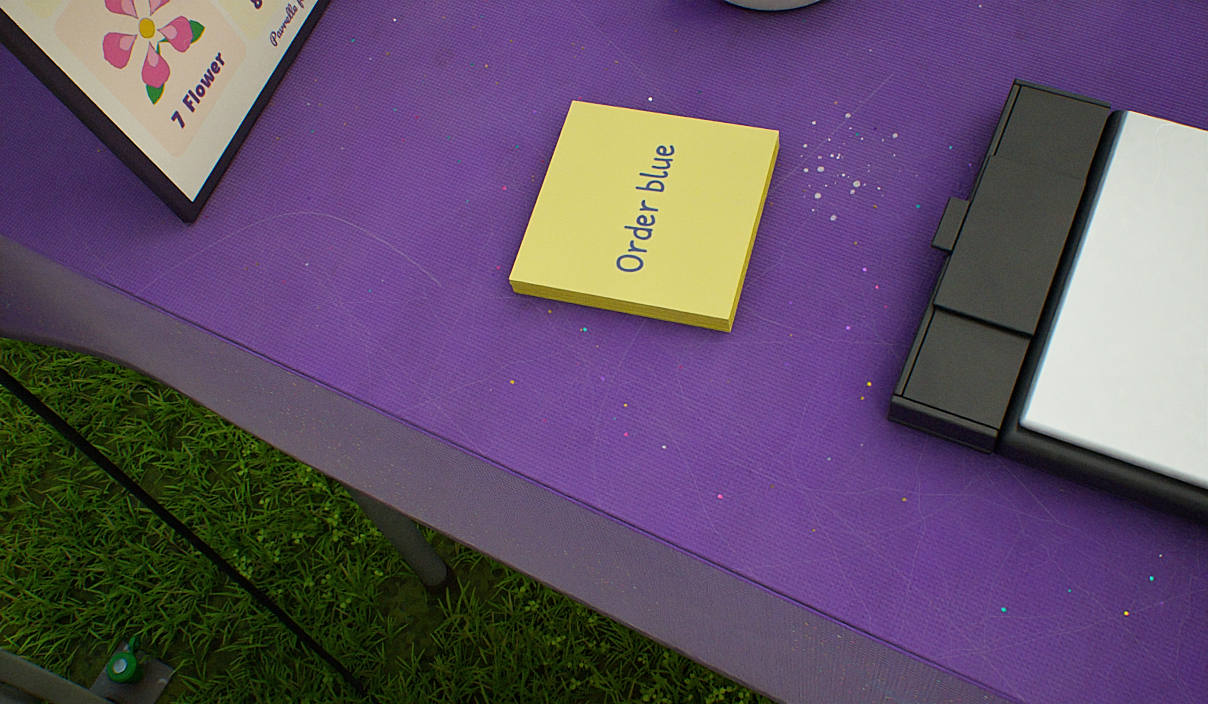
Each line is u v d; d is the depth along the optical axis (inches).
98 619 47.07
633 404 16.11
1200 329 14.72
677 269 16.58
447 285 17.29
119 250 18.23
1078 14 18.16
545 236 17.07
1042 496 14.91
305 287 17.55
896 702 16.33
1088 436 14.28
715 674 42.87
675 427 15.89
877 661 15.08
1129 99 17.38
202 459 49.72
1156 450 14.11
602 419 16.07
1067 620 14.21
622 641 44.36
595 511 15.52
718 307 16.25
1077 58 17.80
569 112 18.01
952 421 14.78
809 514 15.15
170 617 46.71
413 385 16.62
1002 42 18.09
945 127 17.52
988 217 15.89
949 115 17.61
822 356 16.11
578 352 16.56
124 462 50.07
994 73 17.85
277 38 19.08
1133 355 14.67
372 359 16.88
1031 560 14.57
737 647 18.11
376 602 46.11
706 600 16.58
